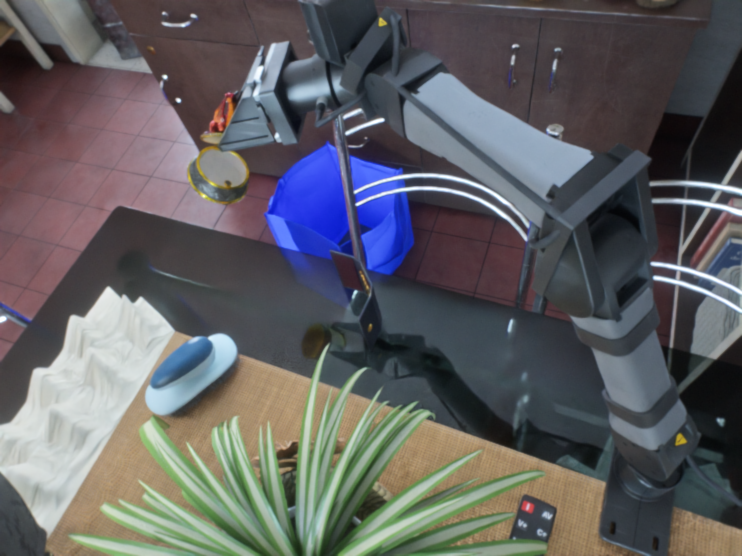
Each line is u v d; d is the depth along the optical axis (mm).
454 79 492
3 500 684
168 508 525
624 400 531
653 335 495
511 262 1732
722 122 1623
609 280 433
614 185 392
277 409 801
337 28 512
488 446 728
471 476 711
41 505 775
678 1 1054
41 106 2558
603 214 449
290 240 1554
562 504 678
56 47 2639
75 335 894
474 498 518
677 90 1745
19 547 666
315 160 1619
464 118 466
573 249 403
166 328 903
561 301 468
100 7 2421
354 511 543
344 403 576
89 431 815
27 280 2009
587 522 664
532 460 710
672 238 1688
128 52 2619
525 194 398
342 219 1890
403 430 591
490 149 444
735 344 1013
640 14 1054
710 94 1719
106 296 959
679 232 1695
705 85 1699
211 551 524
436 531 516
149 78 2541
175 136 2299
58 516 768
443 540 514
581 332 501
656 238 449
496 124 455
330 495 511
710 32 1559
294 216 1675
